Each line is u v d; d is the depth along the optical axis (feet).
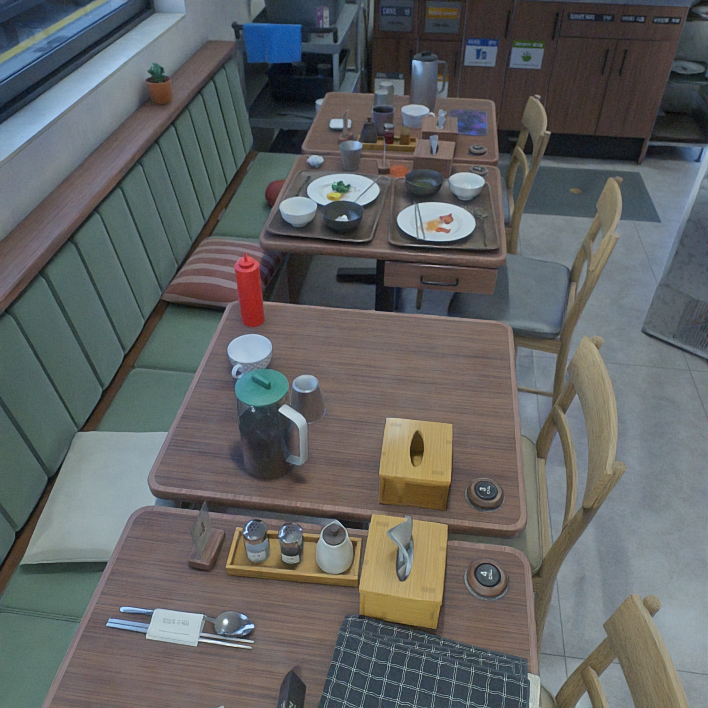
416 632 3.272
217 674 3.138
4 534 4.510
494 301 6.922
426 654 3.157
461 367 4.801
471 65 12.061
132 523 3.781
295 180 6.957
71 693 3.068
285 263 7.723
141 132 6.522
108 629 3.304
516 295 7.007
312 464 4.113
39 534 4.478
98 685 3.097
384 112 7.881
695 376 8.263
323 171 7.110
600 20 11.296
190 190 7.505
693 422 7.665
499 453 4.184
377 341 5.024
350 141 7.232
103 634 3.284
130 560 3.600
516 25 11.527
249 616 3.359
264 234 6.216
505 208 8.483
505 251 5.998
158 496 3.997
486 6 11.397
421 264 6.018
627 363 8.448
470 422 4.387
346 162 7.177
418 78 8.300
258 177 9.155
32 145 5.276
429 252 5.982
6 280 4.569
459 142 7.830
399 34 11.882
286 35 9.023
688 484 6.982
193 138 7.618
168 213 6.963
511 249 8.553
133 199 6.285
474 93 12.378
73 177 5.772
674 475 7.074
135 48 7.024
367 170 7.253
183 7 8.073
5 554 4.523
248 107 11.132
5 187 4.989
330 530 3.356
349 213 6.342
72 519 4.499
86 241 5.510
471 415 4.436
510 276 7.288
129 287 6.196
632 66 11.702
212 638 3.271
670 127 13.180
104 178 5.757
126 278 6.194
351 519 3.878
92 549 4.432
